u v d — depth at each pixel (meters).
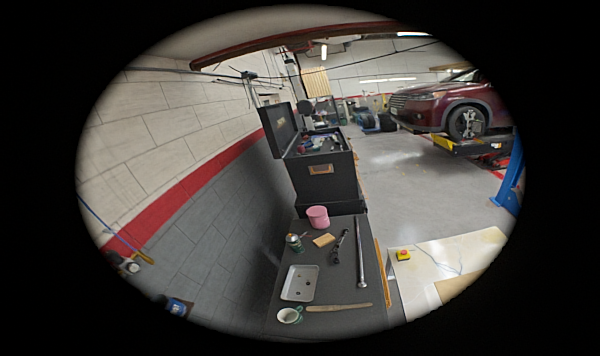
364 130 6.118
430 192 2.533
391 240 1.891
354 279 0.764
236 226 1.269
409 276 0.800
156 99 0.738
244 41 0.856
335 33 0.815
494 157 2.667
